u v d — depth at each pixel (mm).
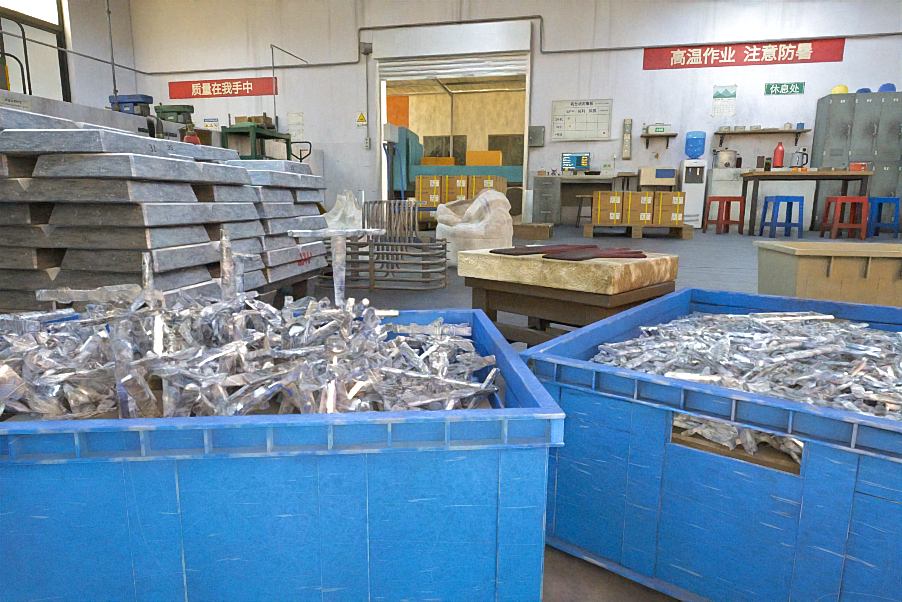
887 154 7343
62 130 1095
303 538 423
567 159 8603
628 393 526
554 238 5703
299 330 556
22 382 422
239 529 417
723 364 633
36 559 406
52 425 384
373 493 423
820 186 7588
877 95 7262
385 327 683
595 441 554
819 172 6274
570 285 902
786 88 7886
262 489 414
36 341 543
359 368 489
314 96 9581
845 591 438
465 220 2985
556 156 8791
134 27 10185
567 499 583
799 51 7775
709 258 3772
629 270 878
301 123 9718
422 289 2235
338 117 9541
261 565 424
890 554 417
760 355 571
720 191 7894
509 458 425
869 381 555
